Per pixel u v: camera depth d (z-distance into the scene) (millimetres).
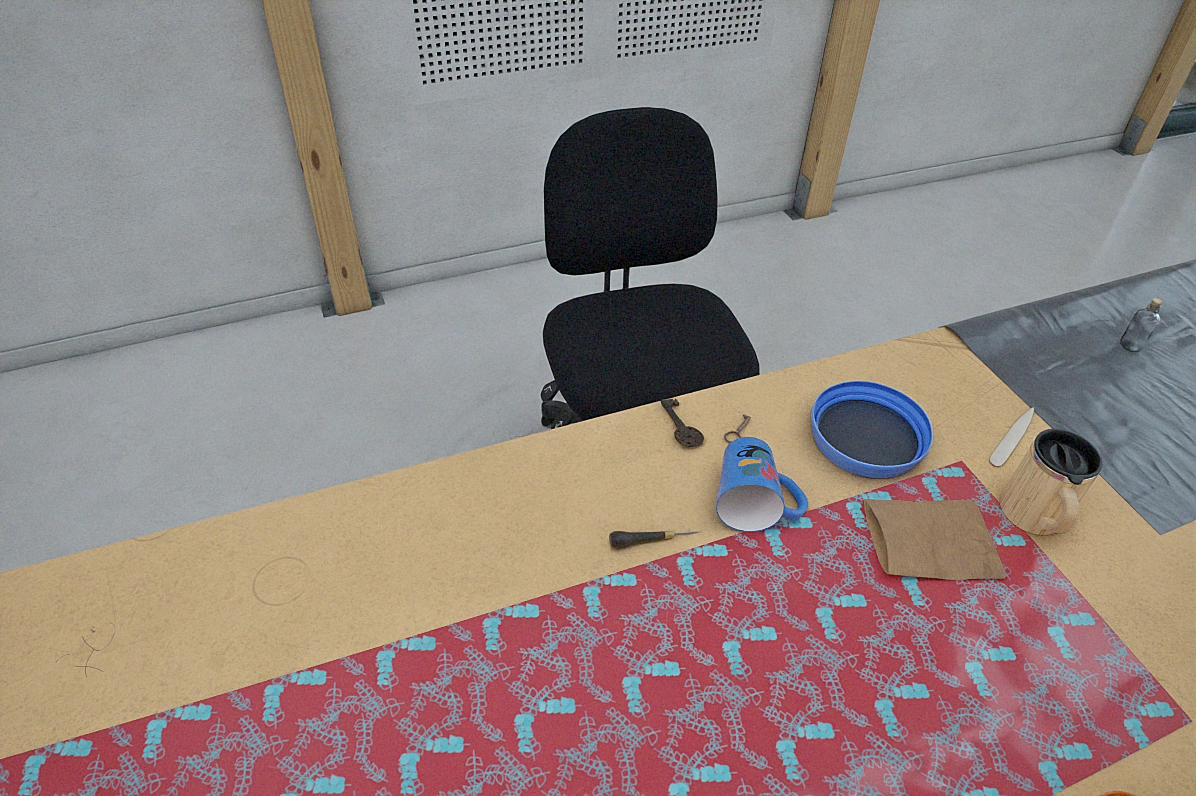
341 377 2417
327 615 1005
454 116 2410
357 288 2575
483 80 2368
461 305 2672
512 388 2396
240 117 2186
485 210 2665
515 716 917
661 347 1789
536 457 1198
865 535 1105
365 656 965
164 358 2464
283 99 2197
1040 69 3126
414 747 888
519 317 2633
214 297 2516
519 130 2517
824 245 2964
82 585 1025
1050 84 3200
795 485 1147
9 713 900
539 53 2374
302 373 2426
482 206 2651
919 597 1036
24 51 1889
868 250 2948
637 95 2583
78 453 2182
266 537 1086
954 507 1128
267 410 2313
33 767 856
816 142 2889
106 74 1992
